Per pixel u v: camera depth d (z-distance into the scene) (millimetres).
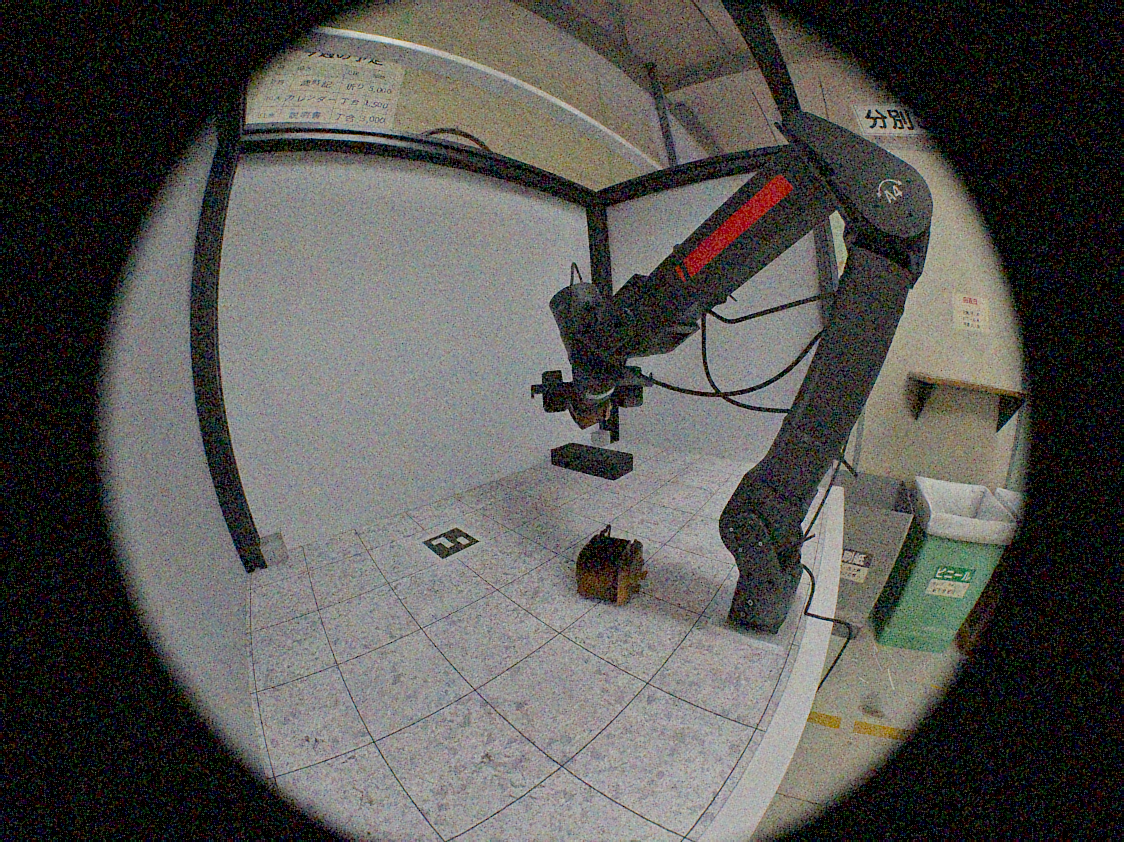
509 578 375
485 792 121
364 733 151
